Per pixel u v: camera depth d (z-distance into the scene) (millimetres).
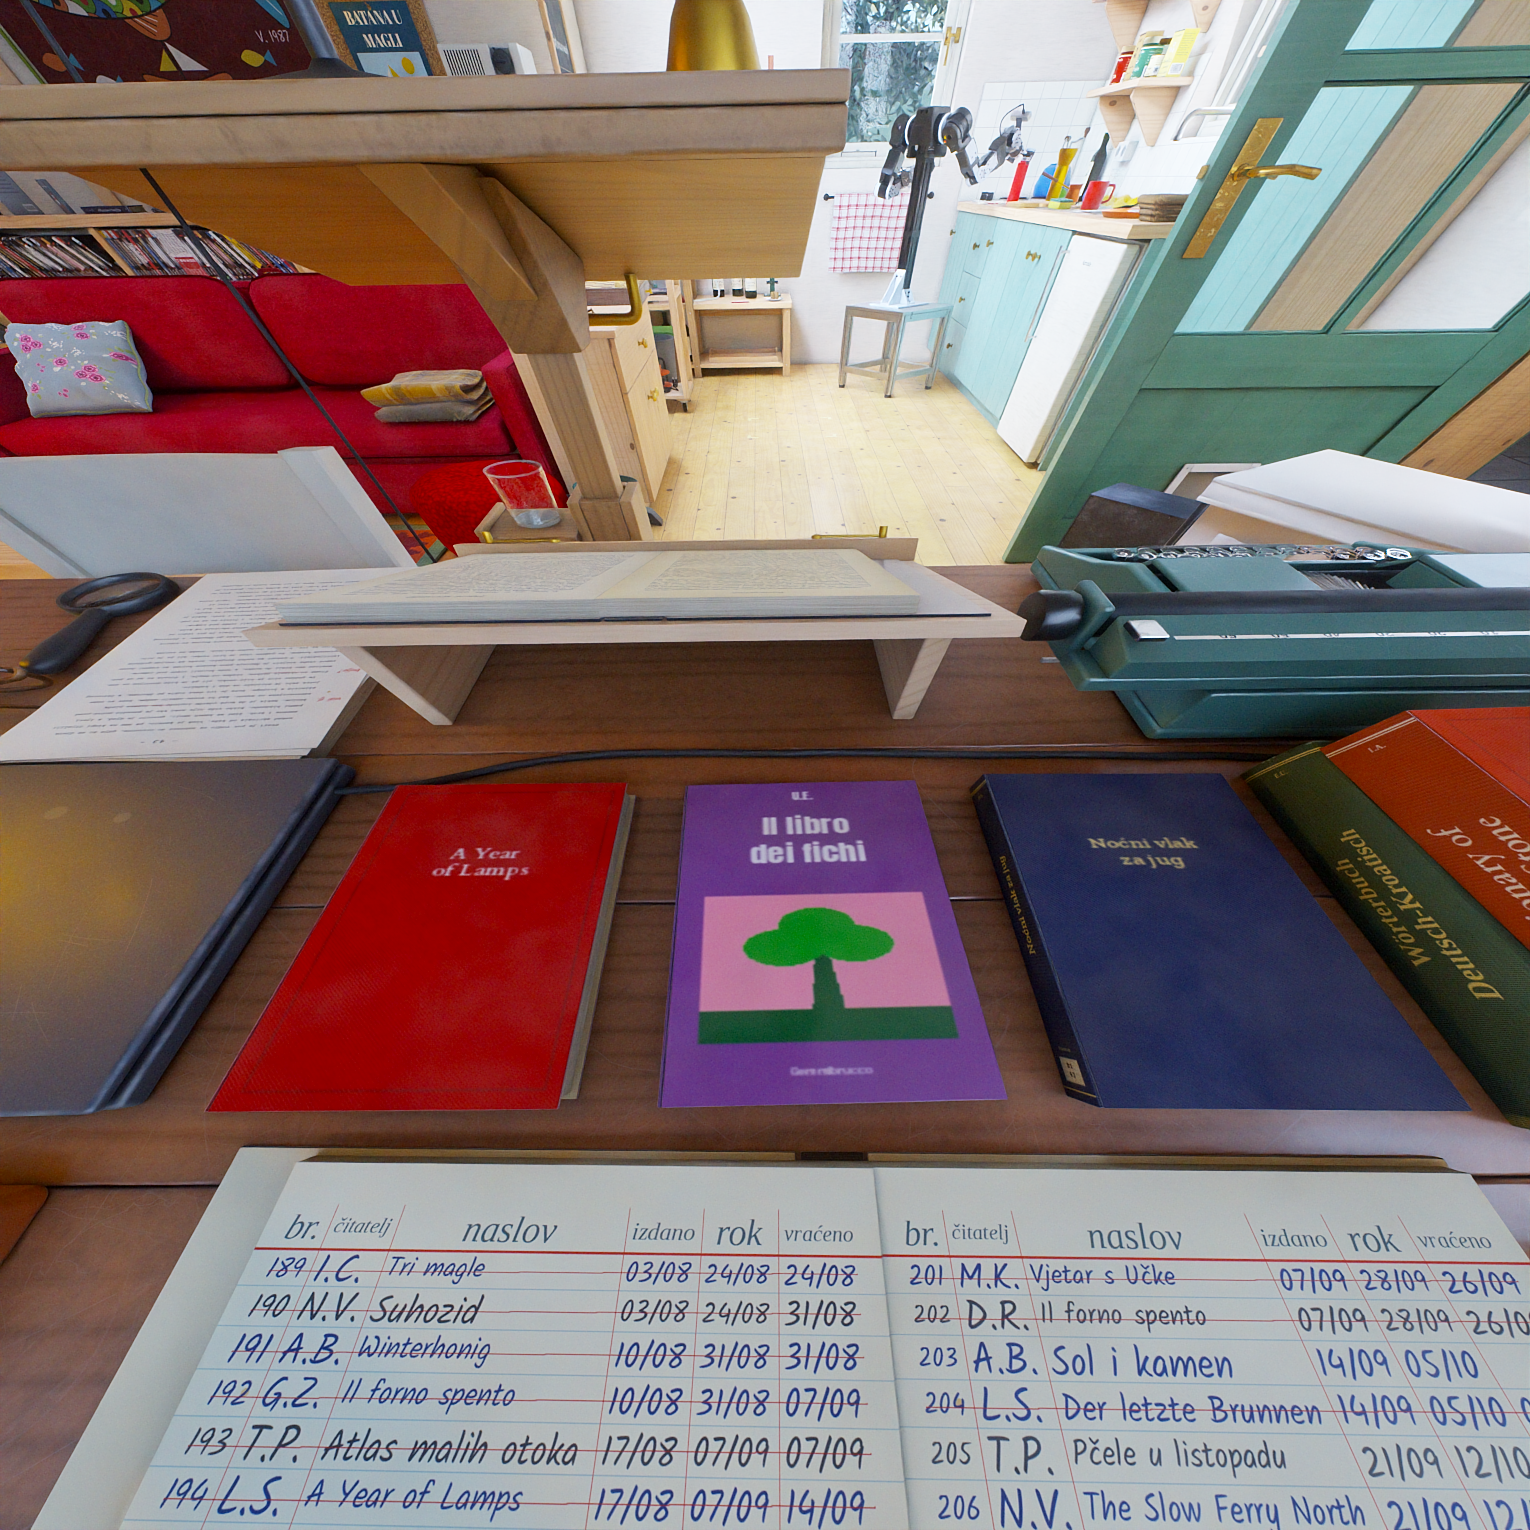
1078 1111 207
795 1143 201
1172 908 239
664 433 2293
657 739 347
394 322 1828
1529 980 196
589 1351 159
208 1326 169
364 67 2125
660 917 263
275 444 1819
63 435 1793
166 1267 180
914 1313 164
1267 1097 190
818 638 264
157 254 2254
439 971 226
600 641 264
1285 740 339
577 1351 159
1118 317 1843
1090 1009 210
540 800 287
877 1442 147
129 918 244
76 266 2288
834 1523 138
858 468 2439
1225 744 339
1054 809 276
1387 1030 204
